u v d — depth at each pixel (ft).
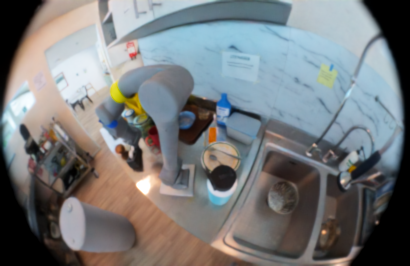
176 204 1.381
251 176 1.601
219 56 1.899
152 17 0.851
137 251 2.092
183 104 0.518
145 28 1.261
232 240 0.991
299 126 1.761
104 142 6.071
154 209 3.444
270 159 2.109
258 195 2.050
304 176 1.757
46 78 1.690
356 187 0.771
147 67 0.509
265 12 0.667
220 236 1.026
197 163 1.860
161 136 0.749
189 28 1.781
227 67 1.956
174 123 0.645
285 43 1.145
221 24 1.466
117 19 1.076
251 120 2.041
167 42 2.259
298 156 1.733
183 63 2.446
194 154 1.993
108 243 1.328
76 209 1.228
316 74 1.098
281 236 1.273
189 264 1.945
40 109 1.743
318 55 0.920
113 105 0.684
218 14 1.018
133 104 2.840
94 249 0.860
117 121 0.911
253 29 1.276
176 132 0.752
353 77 0.561
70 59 8.478
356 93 0.689
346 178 0.476
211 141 2.112
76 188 3.471
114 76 5.194
